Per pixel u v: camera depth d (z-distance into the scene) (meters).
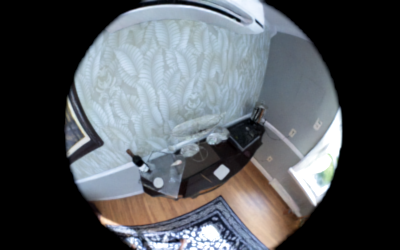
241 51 0.518
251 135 0.905
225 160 0.743
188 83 0.519
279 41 0.418
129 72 0.289
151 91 0.426
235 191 1.198
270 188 1.119
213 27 0.315
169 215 0.866
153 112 0.510
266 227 0.549
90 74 0.124
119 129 0.419
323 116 0.298
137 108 0.432
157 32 0.227
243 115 1.161
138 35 0.185
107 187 0.554
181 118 0.662
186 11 0.148
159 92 0.457
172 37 0.285
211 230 0.710
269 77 0.825
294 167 0.739
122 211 0.637
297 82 0.512
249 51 0.544
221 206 1.020
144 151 0.645
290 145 0.808
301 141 0.645
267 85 0.904
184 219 0.845
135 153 0.599
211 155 0.777
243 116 1.172
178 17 0.194
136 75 0.323
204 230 0.713
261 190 1.134
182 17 0.200
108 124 0.349
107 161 0.445
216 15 0.185
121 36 0.129
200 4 0.118
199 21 0.261
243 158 0.751
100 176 0.423
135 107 0.421
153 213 0.832
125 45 0.182
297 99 0.592
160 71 0.385
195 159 0.745
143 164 0.520
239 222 0.768
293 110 0.685
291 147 0.796
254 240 0.411
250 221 0.742
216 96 0.707
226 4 0.103
